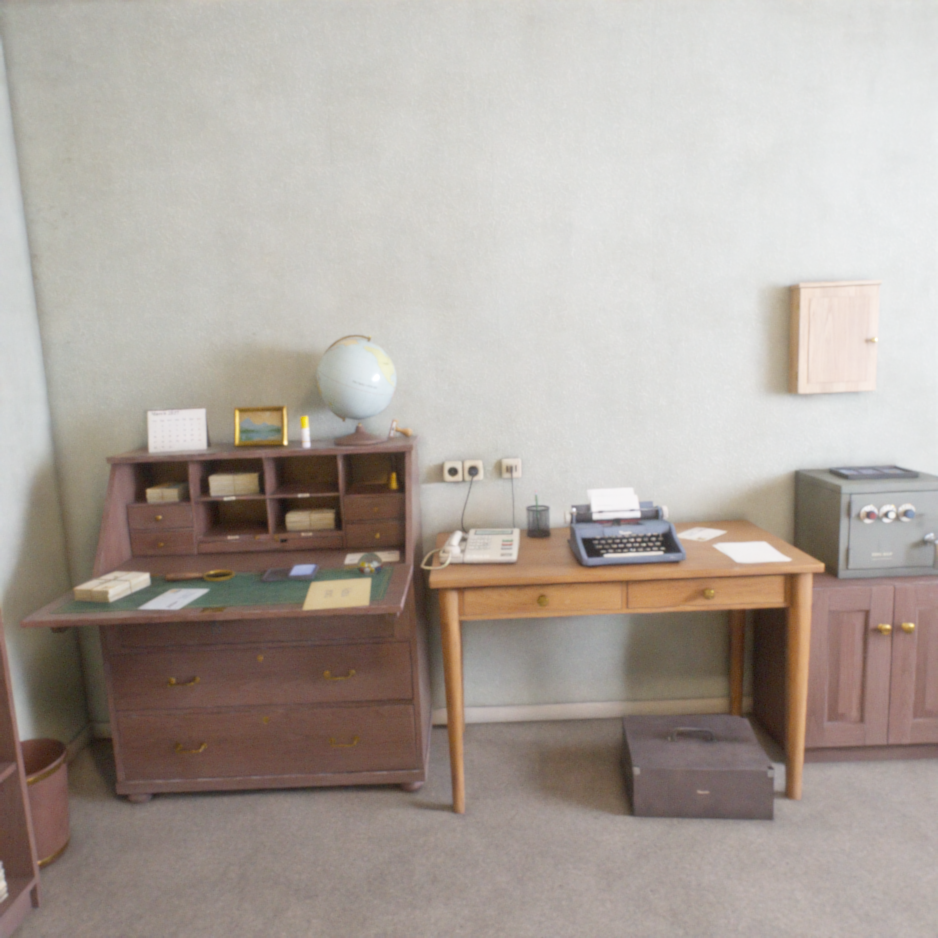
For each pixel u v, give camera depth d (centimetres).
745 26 239.2
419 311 253.0
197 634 222.1
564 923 176.3
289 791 236.0
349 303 252.6
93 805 233.1
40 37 239.6
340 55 240.5
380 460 258.3
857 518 230.5
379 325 253.7
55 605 194.7
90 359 255.4
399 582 201.6
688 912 178.0
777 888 184.6
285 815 223.5
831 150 245.0
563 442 259.9
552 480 262.0
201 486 245.3
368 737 227.3
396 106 242.9
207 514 249.7
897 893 181.2
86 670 272.9
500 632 270.7
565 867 195.5
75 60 240.7
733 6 238.3
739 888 185.2
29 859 186.9
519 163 245.6
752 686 273.9
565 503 263.3
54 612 188.7
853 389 249.2
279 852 206.6
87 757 262.5
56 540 259.1
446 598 209.4
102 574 221.6
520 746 257.2
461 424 259.0
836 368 247.9
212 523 254.1
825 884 185.2
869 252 250.1
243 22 239.0
